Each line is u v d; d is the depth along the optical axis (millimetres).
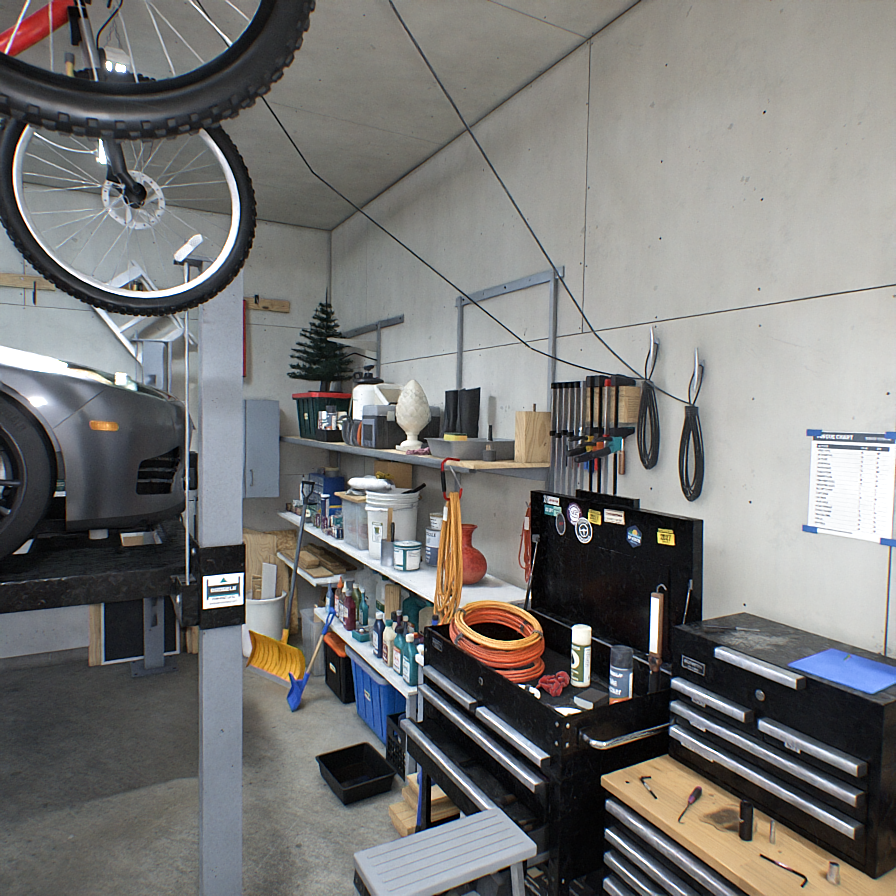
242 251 1920
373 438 3529
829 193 1780
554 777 1783
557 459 2673
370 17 2515
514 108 3096
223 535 2128
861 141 1705
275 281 5269
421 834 1624
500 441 2843
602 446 2454
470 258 3467
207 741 2138
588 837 1825
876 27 1670
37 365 2316
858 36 1710
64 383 2337
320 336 4649
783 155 1897
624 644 2306
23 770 3295
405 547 3302
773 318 1930
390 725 3401
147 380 4489
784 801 1539
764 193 1952
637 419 2396
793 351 1875
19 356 2317
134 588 2415
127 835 2806
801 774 1468
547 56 2765
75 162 4051
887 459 1654
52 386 2310
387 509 3520
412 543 3374
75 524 2421
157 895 2463
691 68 2185
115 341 4737
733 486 2055
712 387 2121
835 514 1771
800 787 1503
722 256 2084
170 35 2660
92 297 1740
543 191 2903
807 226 1836
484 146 3334
